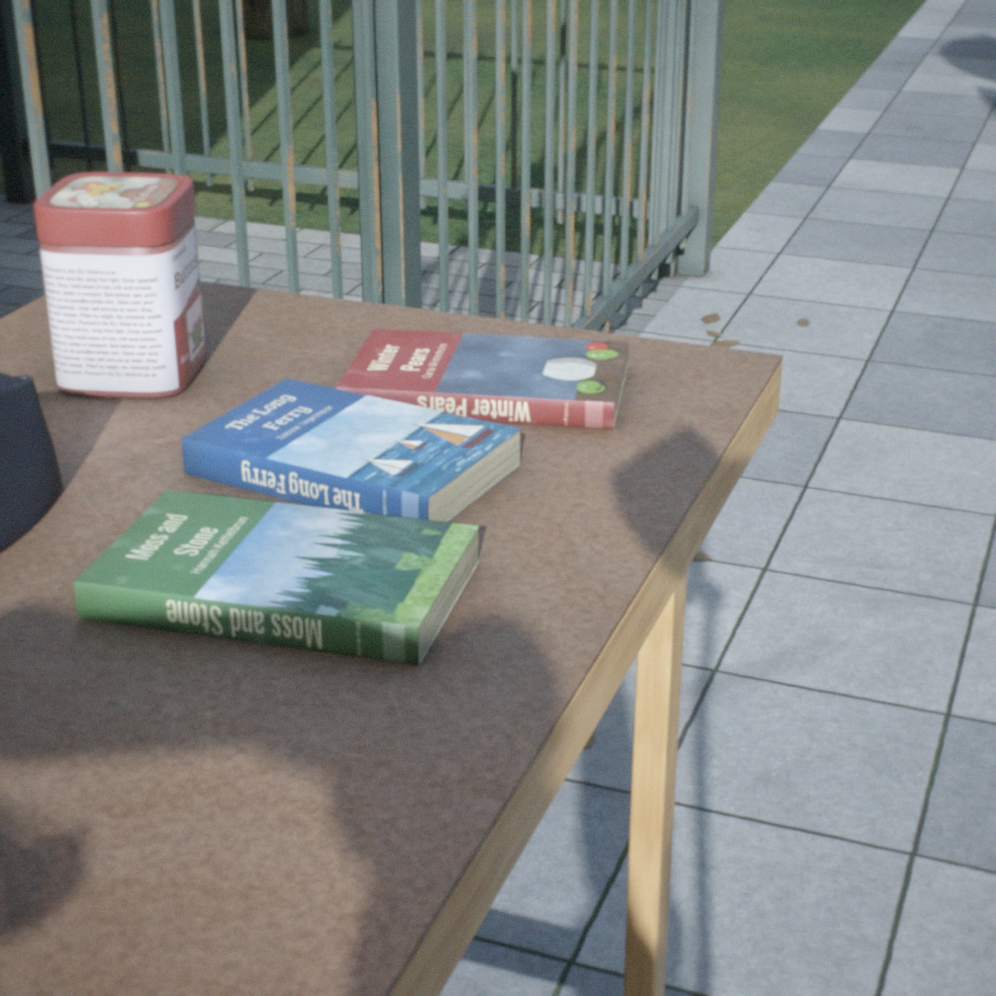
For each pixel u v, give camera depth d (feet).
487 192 12.373
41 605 2.897
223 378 3.836
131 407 3.684
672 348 4.004
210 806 2.380
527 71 8.219
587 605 2.895
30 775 2.448
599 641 2.787
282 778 2.441
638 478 3.354
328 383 3.808
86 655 2.749
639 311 11.453
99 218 3.548
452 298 11.697
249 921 2.160
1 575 2.994
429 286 11.929
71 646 2.774
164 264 3.608
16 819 2.354
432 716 2.586
